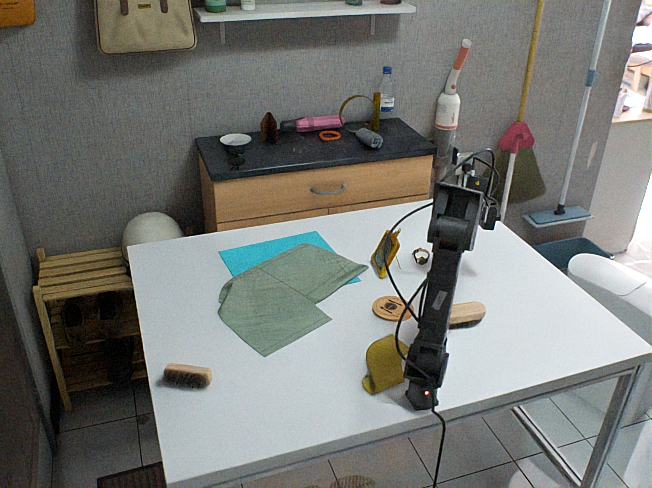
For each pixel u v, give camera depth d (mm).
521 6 2371
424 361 1256
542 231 3003
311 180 2064
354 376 1377
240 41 2093
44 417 1995
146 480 2002
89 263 2191
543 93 2605
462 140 2588
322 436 1227
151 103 2098
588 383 1452
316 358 1426
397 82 2360
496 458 2113
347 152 2097
